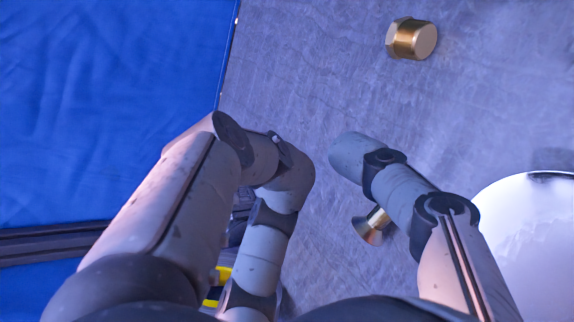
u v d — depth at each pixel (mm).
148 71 493
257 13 459
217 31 513
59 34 421
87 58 448
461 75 222
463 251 84
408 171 120
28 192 503
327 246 330
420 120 247
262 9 447
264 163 107
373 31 286
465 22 221
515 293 185
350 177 142
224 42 526
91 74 459
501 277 81
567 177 167
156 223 51
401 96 261
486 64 209
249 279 121
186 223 55
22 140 460
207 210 61
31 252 510
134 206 58
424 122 244
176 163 68
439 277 81
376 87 282
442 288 78
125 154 540
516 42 196
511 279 187
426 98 243
